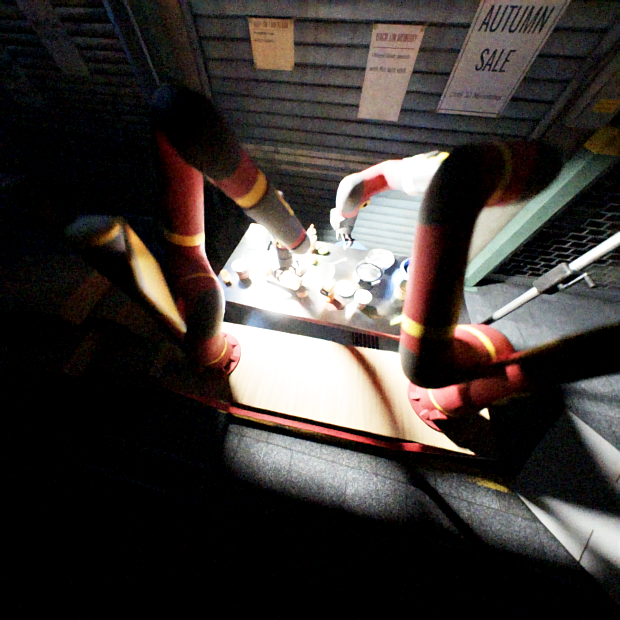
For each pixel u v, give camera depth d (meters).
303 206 2.233
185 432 1.505
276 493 1.324
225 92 1.608
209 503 1.292
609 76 1.075
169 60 1.422
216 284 0.598
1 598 1.073
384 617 1.060
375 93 1.420
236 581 1.118
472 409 0.577
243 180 0.399
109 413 1.566
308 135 1.706
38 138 2.306
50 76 1.789
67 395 1.633
